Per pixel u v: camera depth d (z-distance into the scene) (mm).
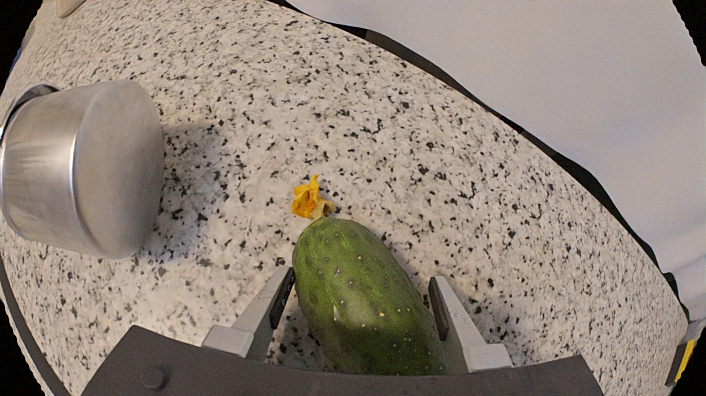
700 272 152
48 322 95
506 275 165
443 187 179
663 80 100
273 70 190
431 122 196
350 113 186
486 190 184
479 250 168
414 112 196
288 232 153
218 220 148
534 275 168
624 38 103
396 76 206
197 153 159
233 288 137
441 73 336
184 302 129
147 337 54
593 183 465
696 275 161
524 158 202
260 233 150
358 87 196
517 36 156
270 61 193
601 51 123
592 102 157
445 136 194
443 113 201
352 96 192
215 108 172
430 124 195
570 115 178
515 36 157
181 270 134
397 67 210
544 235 181
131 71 172
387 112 192
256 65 189
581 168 468
